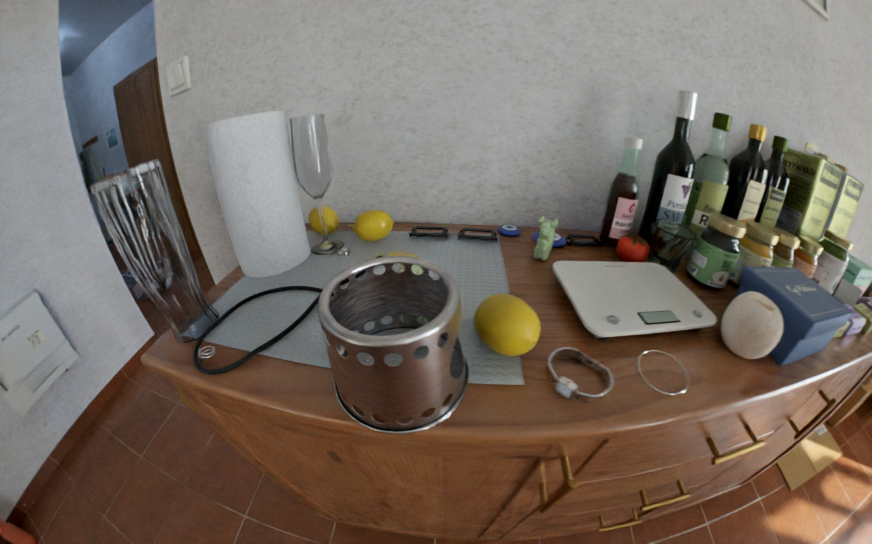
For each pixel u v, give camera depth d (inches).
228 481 27.68
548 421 7.59
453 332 6.88
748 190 13.47
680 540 19.10
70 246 26.58
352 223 22.08
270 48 15.74
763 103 13.08
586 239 19.37
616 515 18.09
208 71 16.30
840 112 9.76
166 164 73.66
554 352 9.58
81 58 55.32
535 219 21.72
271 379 8.77
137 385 37.69
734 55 11.92
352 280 8.78
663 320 9.96
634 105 16.15
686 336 10.13
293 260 15.54
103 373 32.51
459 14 14.45
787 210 13.85
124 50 62.26
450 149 19.52
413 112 18.31
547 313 12.18
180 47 14.75
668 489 13.48
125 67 67.04
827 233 10.33
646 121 16.58
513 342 8.67
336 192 21.84
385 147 19.75
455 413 8.03
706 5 10.52
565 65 15.54
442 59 16.22
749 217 14.31
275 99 17.93
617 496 13.00
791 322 6.96
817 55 8.25
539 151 18.97
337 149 19.99
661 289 12.05
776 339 6.92
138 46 62.95
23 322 15.01
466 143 19.20
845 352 6.35
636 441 8.45
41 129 16.14
